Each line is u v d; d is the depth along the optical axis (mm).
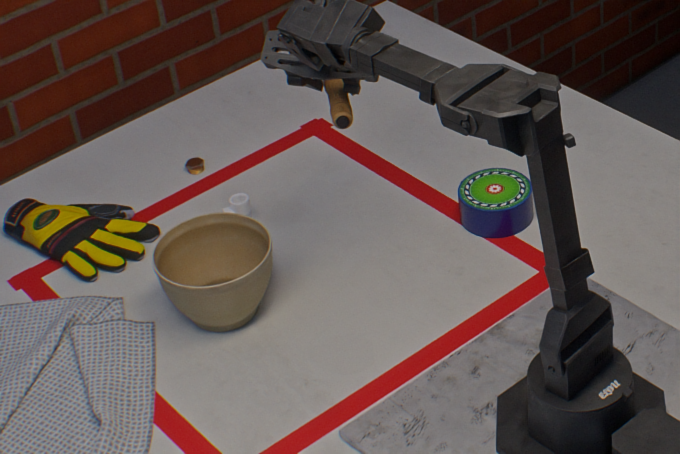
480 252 1903
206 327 1756
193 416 1630
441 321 1781
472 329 1766
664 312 1789
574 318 1489
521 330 1747
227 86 2297
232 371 1700
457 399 1641
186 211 1993
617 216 1969
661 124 3548
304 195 2024
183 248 1802
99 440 1561
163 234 1768
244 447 1587
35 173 2082
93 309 1792
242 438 1600
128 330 1749
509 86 1422
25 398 1647
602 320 1550
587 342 1519
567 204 1448
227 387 1675
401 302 1814
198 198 2021
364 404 1650
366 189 2035
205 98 2265
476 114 1386
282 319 1786
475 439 1584
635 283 1841
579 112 2207
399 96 2259
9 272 1870
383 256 1898
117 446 1571
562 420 1518
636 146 2121
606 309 1551
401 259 1892
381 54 1494
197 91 2285
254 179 2062
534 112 1394
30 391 1658
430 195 2020
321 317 1789
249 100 2257
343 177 2063
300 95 2267
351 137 2156
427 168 2080
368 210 1991
